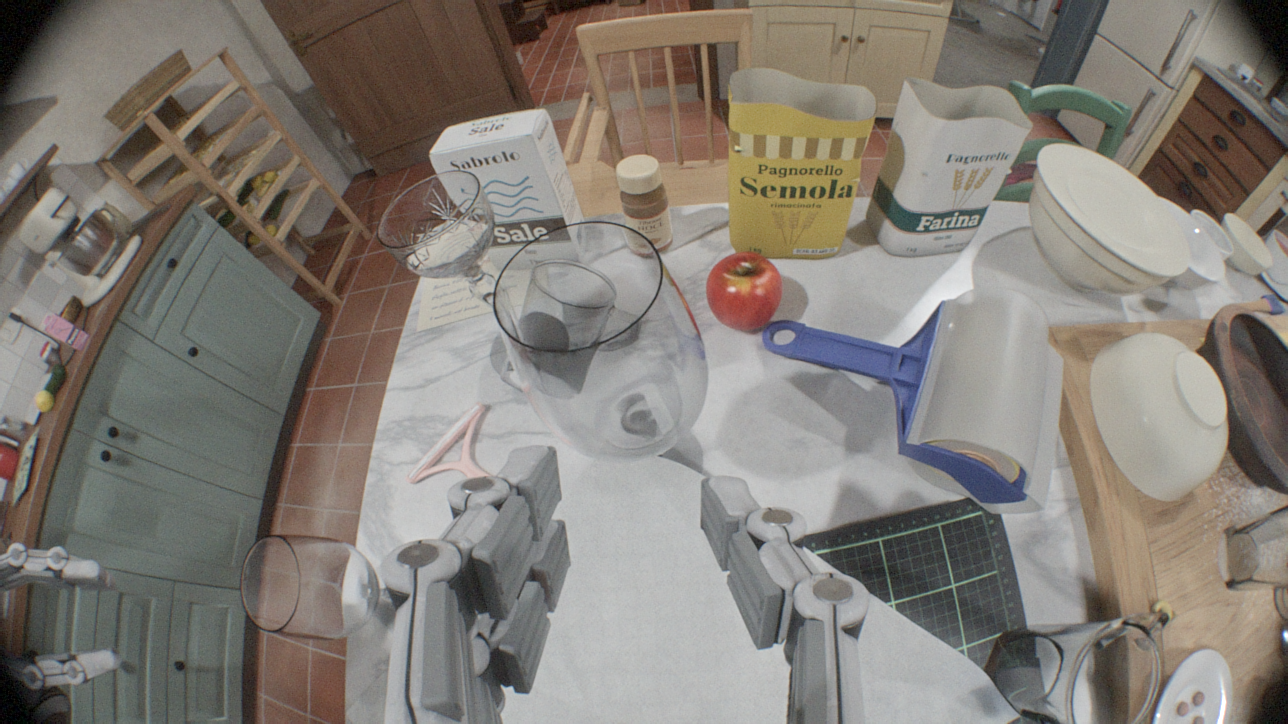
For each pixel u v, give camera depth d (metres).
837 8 1.265
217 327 1.096
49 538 0.451
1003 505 0.268
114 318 0.694
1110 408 0.255
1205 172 0.911
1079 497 0.265
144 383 0.815
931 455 0.259
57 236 0.521
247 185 1.373
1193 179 0.993
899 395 0.297
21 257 0.535
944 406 0.251
